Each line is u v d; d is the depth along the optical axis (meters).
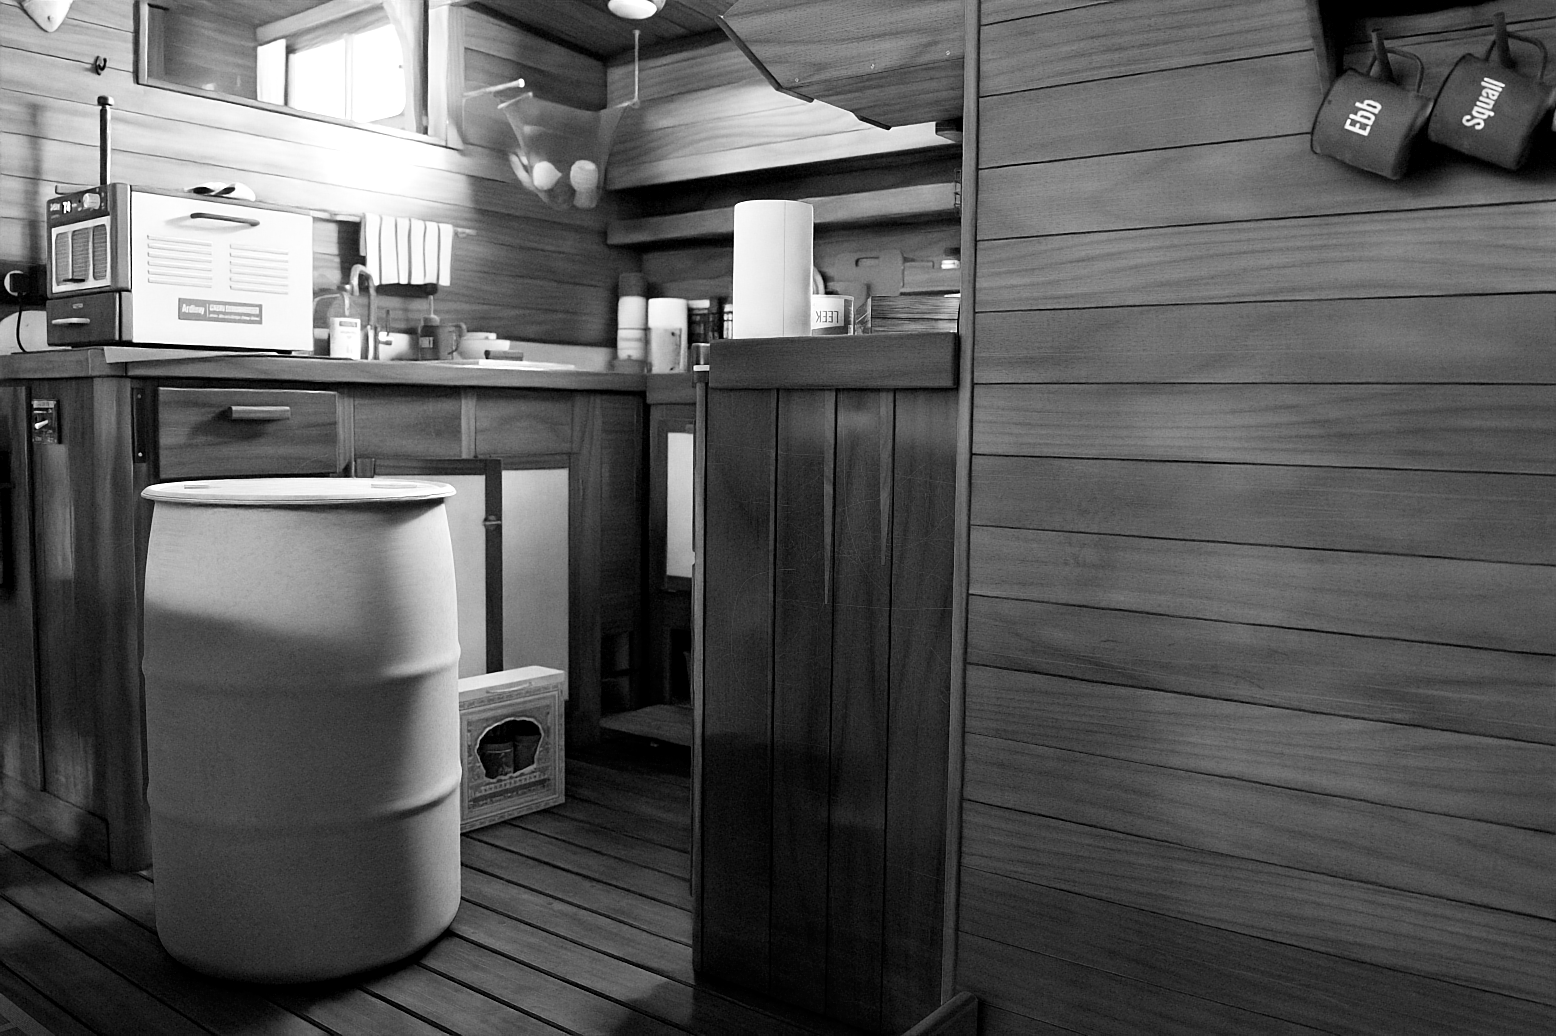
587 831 2.541
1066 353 1.478
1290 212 1.314
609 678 3.282
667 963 1.927
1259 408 1.346
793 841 1.768
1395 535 1.268
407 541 1.853
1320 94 1.287
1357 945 1.308
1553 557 1.180
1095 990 1.496
